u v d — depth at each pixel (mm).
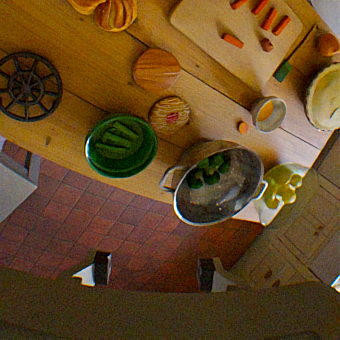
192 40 617
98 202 1450
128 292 97
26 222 1232
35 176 586
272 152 812
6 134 462
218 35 644
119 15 518
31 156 643
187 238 1803
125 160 543
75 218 1384
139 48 583
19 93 457
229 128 720
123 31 563
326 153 2263
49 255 1302
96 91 548
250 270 1933
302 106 845
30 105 468
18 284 79
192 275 1890
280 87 787
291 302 98
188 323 82
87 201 1416
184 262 1826
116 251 1533
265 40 696
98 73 547
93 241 1448
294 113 832
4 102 458
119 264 1552
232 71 675
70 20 510
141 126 557
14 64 464
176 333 75
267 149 800
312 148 907
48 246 1300
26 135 482
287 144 840
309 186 2172
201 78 662
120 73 569
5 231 1165
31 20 474
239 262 2097
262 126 723
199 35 622
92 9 496
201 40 625
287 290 108
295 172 835
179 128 634
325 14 1037
